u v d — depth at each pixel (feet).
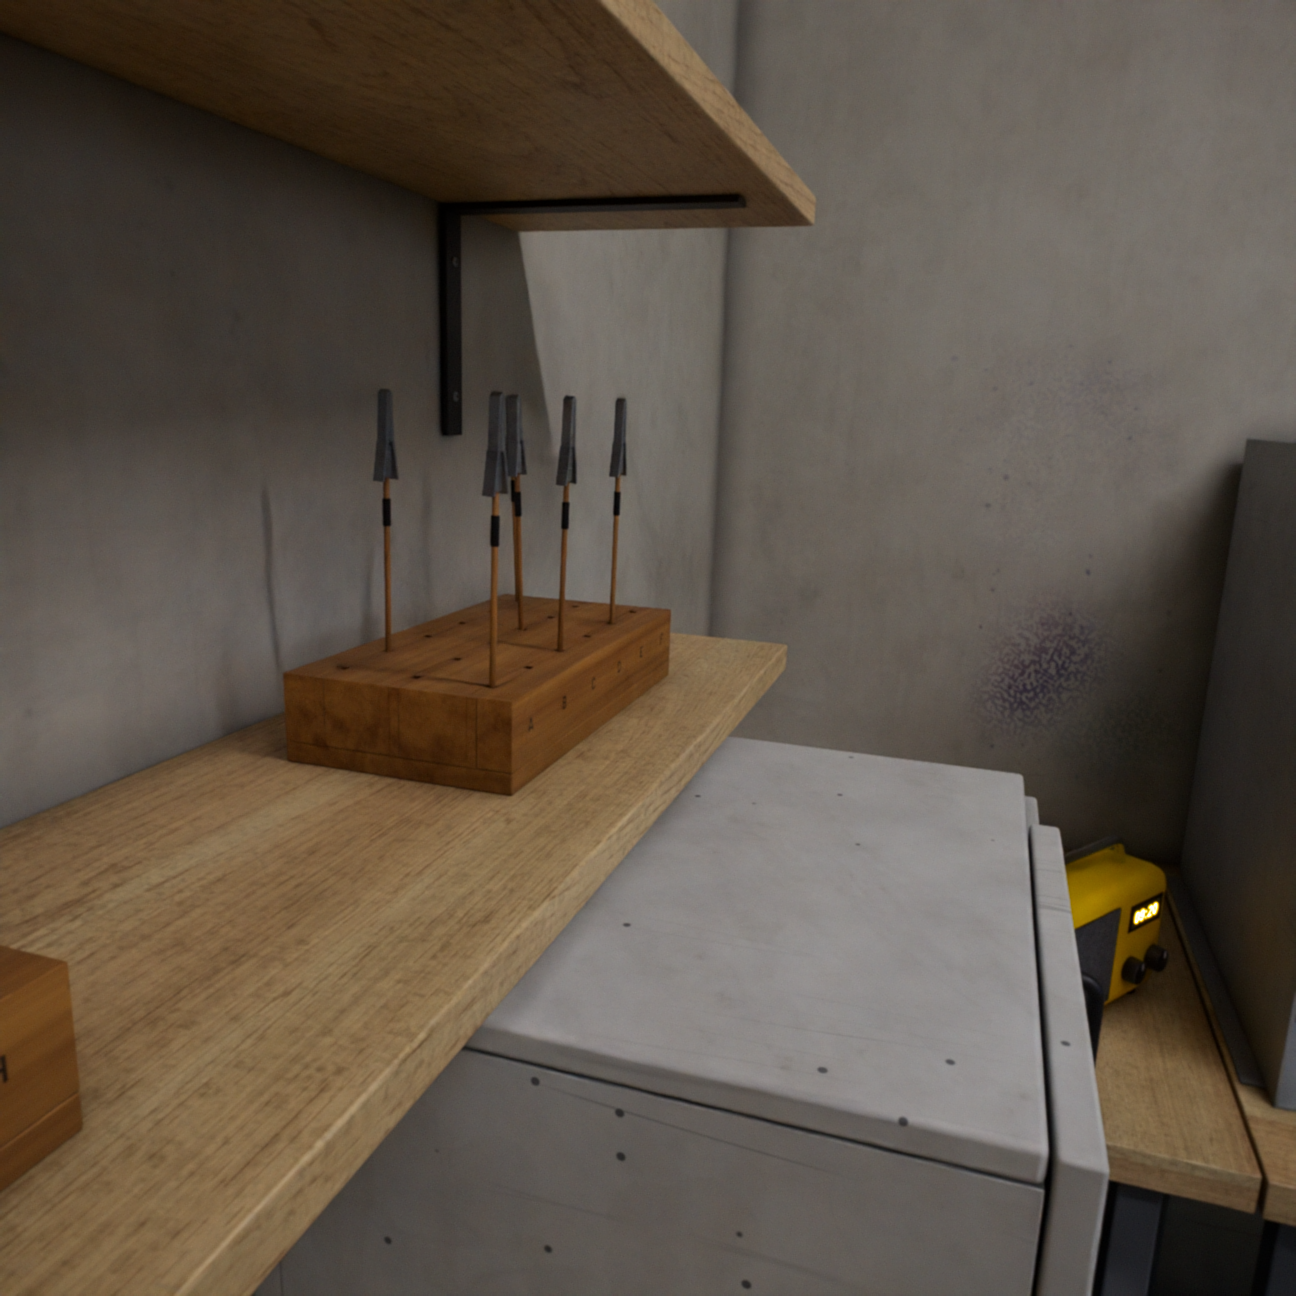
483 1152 1.605
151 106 1.686
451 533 2.771
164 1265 0.781
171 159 1.736
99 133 1.596
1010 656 5.114
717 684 2.479
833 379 5.113
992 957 1.786
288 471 2.105
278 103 1.718
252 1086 0.986
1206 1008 3.826
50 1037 0.876
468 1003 1.171
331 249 2.166
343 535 2.307
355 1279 1.746
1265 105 4.347
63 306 1.566
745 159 1.995
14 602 1.537
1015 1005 1.642
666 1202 1.517
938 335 4.923
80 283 1.591
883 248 4.922
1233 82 4.366
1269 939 3.479
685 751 1.991
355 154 2.062
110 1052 1.029
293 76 1.570
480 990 1.198
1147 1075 3.408
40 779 1.611
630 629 2.274
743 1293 1.507
